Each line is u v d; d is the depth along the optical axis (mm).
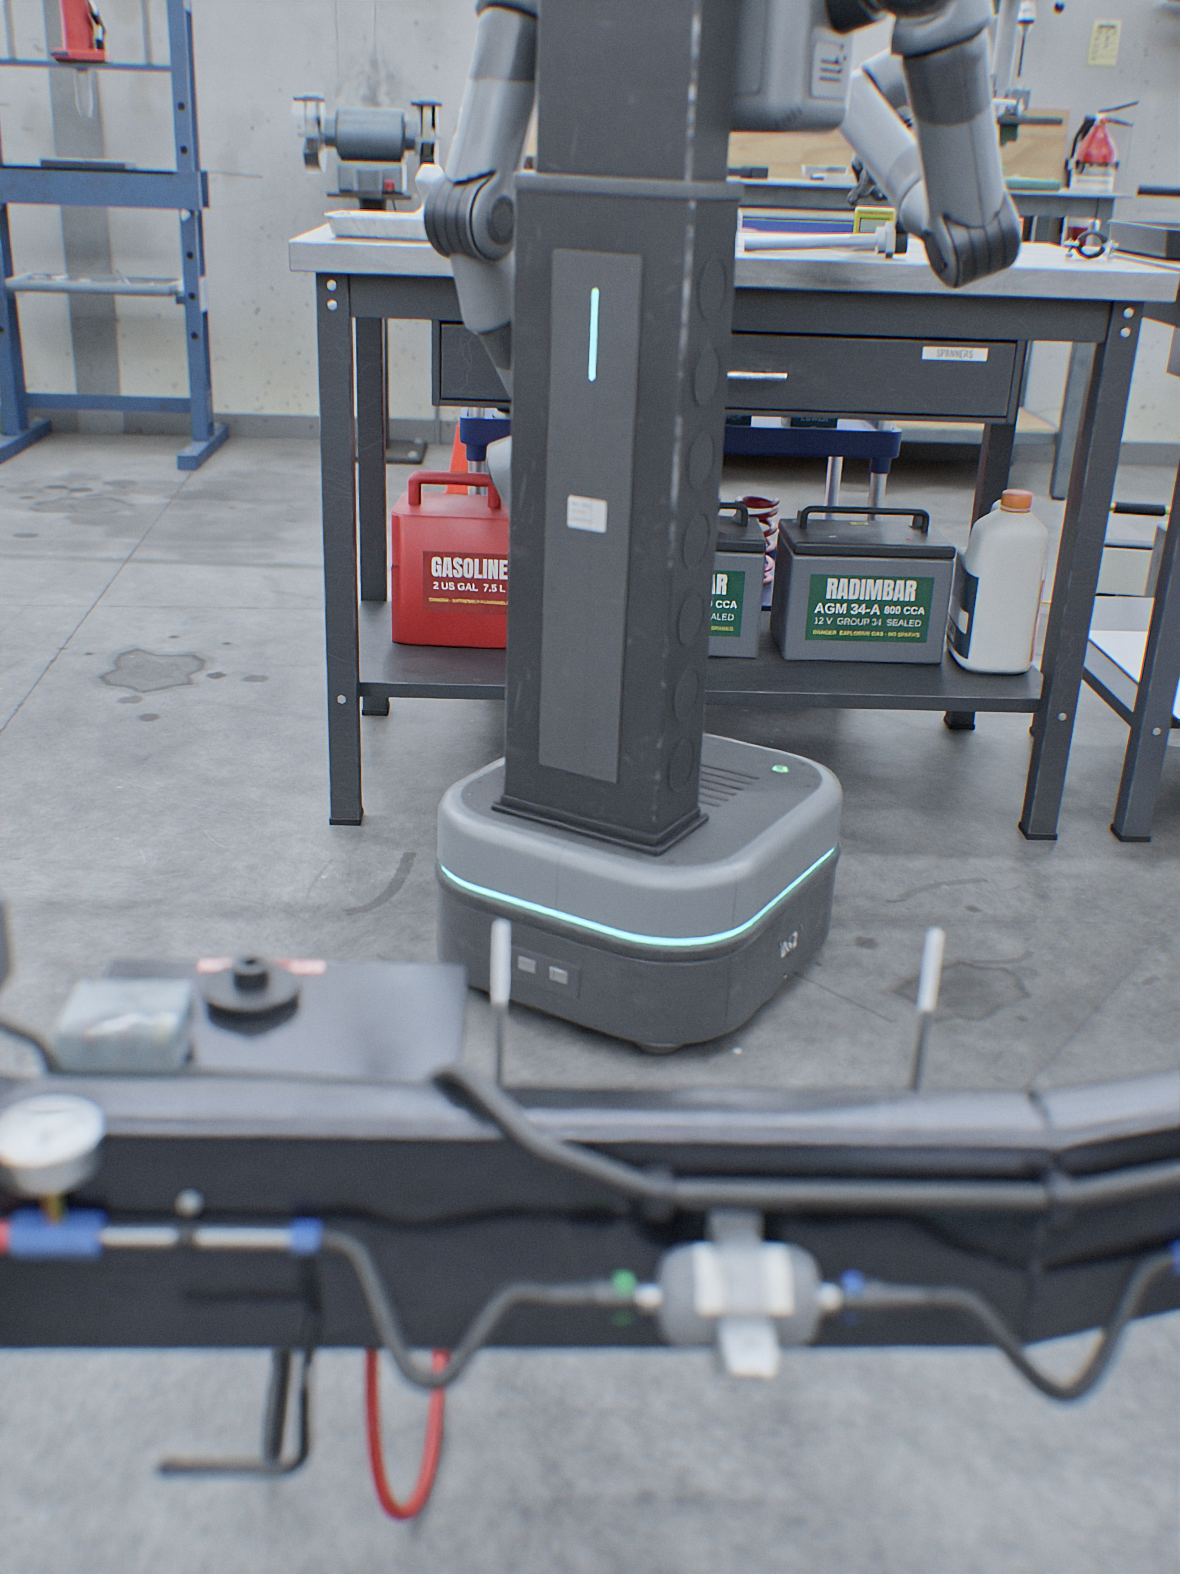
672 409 1591
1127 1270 981
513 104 1729
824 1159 917
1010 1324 969
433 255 2072
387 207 5087
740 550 2483
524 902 1825
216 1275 937
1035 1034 1918
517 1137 897
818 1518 1230
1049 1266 955
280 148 5010
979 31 1577
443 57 4922
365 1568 1172
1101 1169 938
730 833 1830
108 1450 1267
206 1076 982
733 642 2541
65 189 4691
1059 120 4547
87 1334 951
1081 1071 1844
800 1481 1263
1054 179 5098
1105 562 3521
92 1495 1225
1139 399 5396
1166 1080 986
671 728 1741
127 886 2199
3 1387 1326
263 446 5236
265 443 5286
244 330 5222
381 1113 920
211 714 2850
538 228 1606
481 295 1801
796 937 1940
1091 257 2279
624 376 1605
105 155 5003
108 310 5178
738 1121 926
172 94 4615
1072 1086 976
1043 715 2399
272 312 5203
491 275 1787
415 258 2073
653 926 1742
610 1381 1358
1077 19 4932
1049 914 2223
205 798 2495
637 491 1642
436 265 2077
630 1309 889
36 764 2600
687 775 1806
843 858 2372
